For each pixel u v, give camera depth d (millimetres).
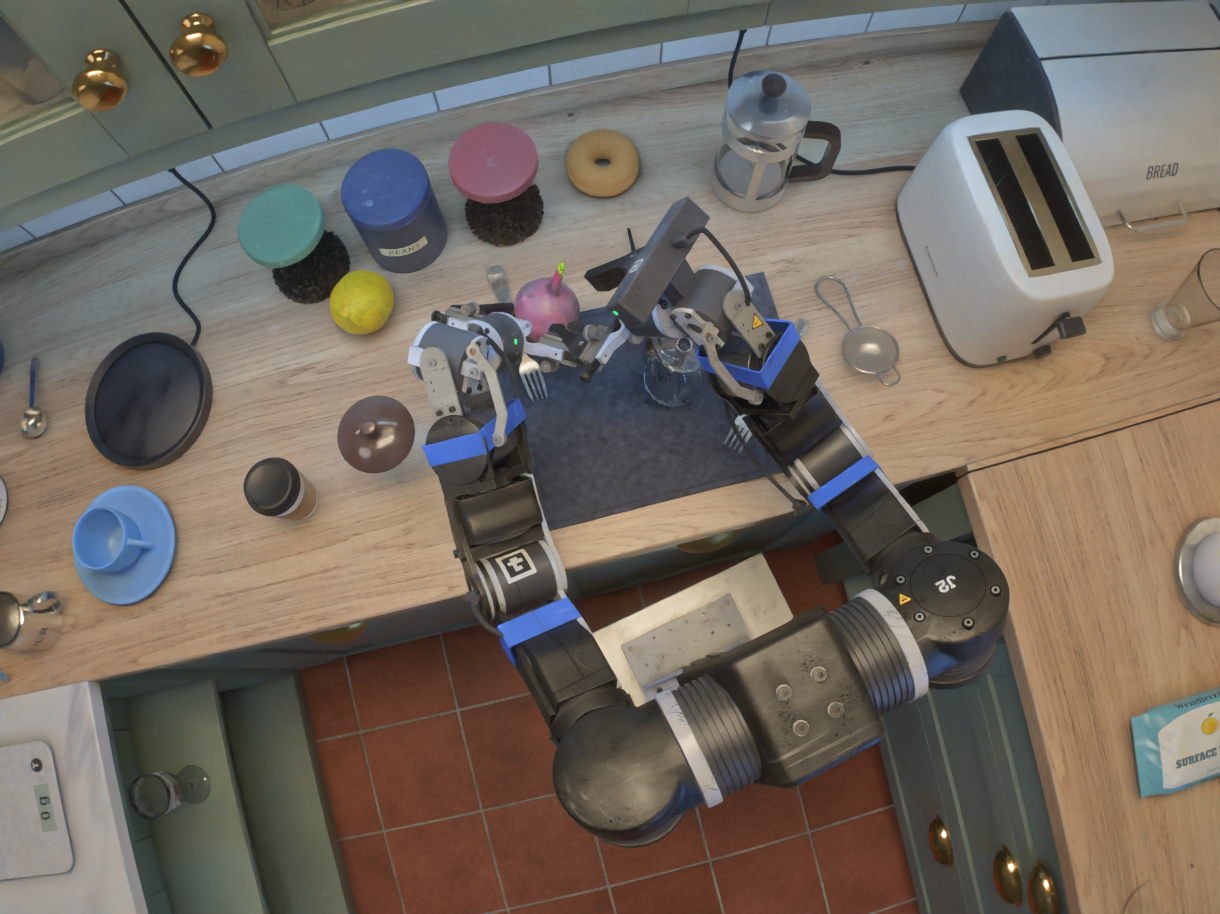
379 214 926
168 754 1302
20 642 878
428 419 1009
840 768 1779
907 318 1034
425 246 1008
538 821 1760
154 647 950
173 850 1267
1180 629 945
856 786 1770
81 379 1025
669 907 1717
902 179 1078
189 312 1035
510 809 1766
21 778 895
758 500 985
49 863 873
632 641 1371
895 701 657
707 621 1377
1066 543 971
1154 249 1059
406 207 927
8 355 1035
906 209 1021
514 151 942
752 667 625
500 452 766
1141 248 1059
